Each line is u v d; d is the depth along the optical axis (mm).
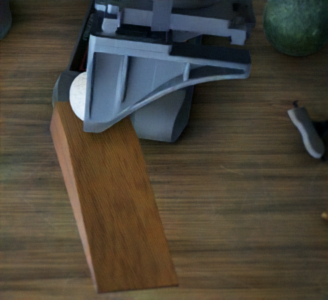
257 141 694
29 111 719
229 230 621
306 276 590
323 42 750
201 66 492
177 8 474
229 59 474
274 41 756
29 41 794
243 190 652
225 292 579
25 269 592
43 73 758
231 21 468
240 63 471
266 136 699
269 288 582
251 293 578
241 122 711
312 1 724
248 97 736
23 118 712
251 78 756
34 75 756
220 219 629
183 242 612
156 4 461
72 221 626
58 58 775
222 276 589
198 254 604
